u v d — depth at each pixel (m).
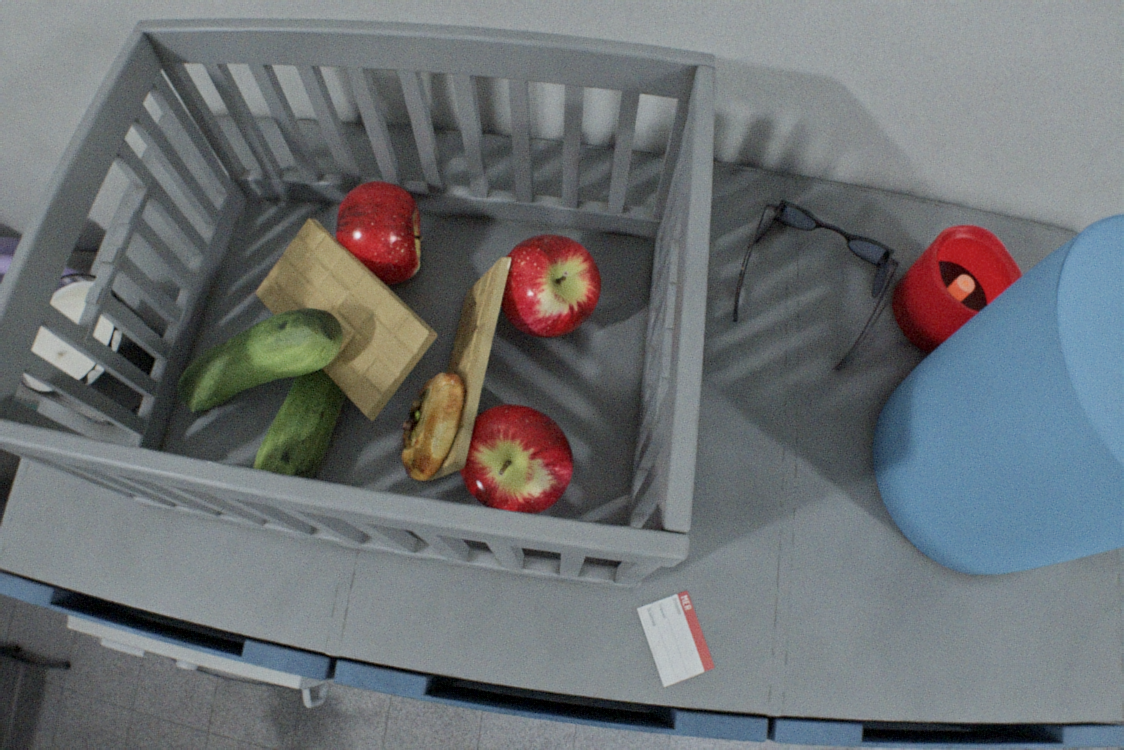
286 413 0.476
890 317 0.584
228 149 0.536
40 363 0.364
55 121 0.678
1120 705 0.465
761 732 0.466
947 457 0.425
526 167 0.516
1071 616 0.492
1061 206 0.606
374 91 0.463
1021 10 0.421
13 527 0.496
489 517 0.297
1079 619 0.491
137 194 0.443
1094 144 0.521
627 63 0.403
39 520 0.500
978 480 0.398
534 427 0.447
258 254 0.572
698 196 0.359
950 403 0.420
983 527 0.415
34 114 0.667
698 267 0.343
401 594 0.493
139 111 0.420
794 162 0.628
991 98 0.505
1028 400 0.338
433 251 0.575
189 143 0.494
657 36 0.514
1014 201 0.616
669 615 0.492
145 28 0.404
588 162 0.633
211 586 0.489
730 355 0.567
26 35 0.549
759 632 0.489
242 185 0.576
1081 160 0.542
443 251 0.575
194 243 0.521
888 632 0.489
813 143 0.599
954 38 0.459
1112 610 0.493
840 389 0.558
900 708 0.468
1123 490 0.298
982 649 0.484
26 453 0.327
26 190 0.827
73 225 0.375
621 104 0.439
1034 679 0.474
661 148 0.640
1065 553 0.379
